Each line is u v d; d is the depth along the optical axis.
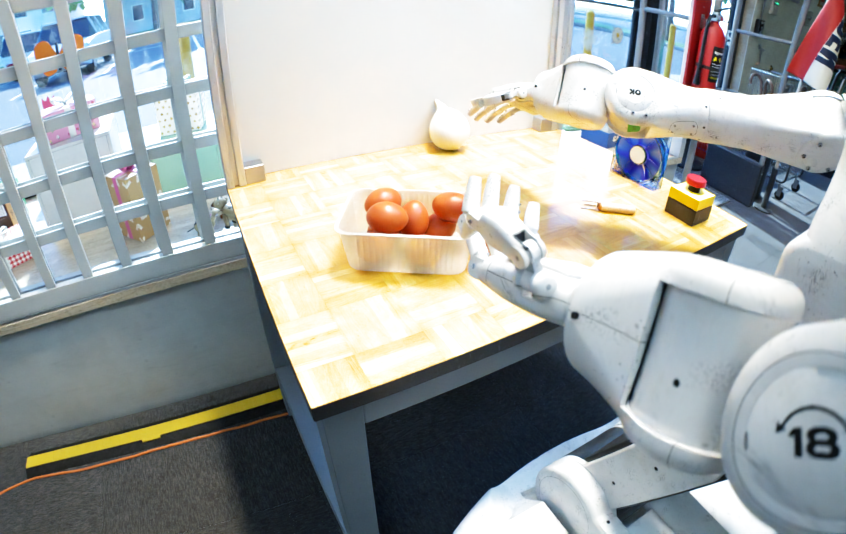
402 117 0.994
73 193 1.200
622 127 0.607
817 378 0.114
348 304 0.564
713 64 1.434
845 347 0.107
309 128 0.910
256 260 0.646
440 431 1.221
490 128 1.117
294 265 0.635
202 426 1.194
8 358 0.928
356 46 0.862
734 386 0.146
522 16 0.986
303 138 0.916
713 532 0.530
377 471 1.113
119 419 1.192
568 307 0.263
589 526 0.574
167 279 1.053
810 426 0.113
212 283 1.142
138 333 1.103
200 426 1.192
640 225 0.735
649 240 0.693
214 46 0.712
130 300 1.048
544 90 0.645
